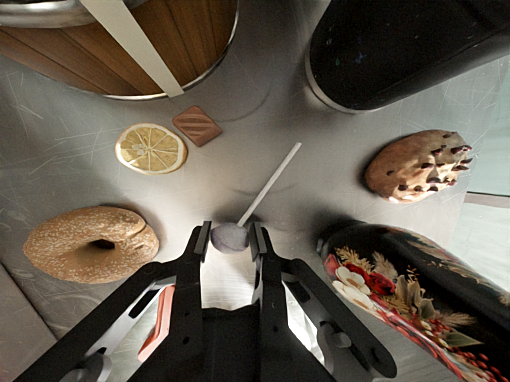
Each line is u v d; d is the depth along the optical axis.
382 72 0.078
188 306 0.060
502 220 0.653
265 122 0.119
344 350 0.062
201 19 0.069
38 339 0.141
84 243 0.115
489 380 0.055
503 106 0.597
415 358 0.107
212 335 0.057
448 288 0.074
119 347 0.169
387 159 0.127
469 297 0.069
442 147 0.120
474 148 0.149
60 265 0.106
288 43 0.106
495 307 0.065
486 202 0.664
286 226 0.149
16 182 0.111
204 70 0.099
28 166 0.109
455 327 0.065
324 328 0.069
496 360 0.055
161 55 0.074
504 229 0.652
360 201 0.151
